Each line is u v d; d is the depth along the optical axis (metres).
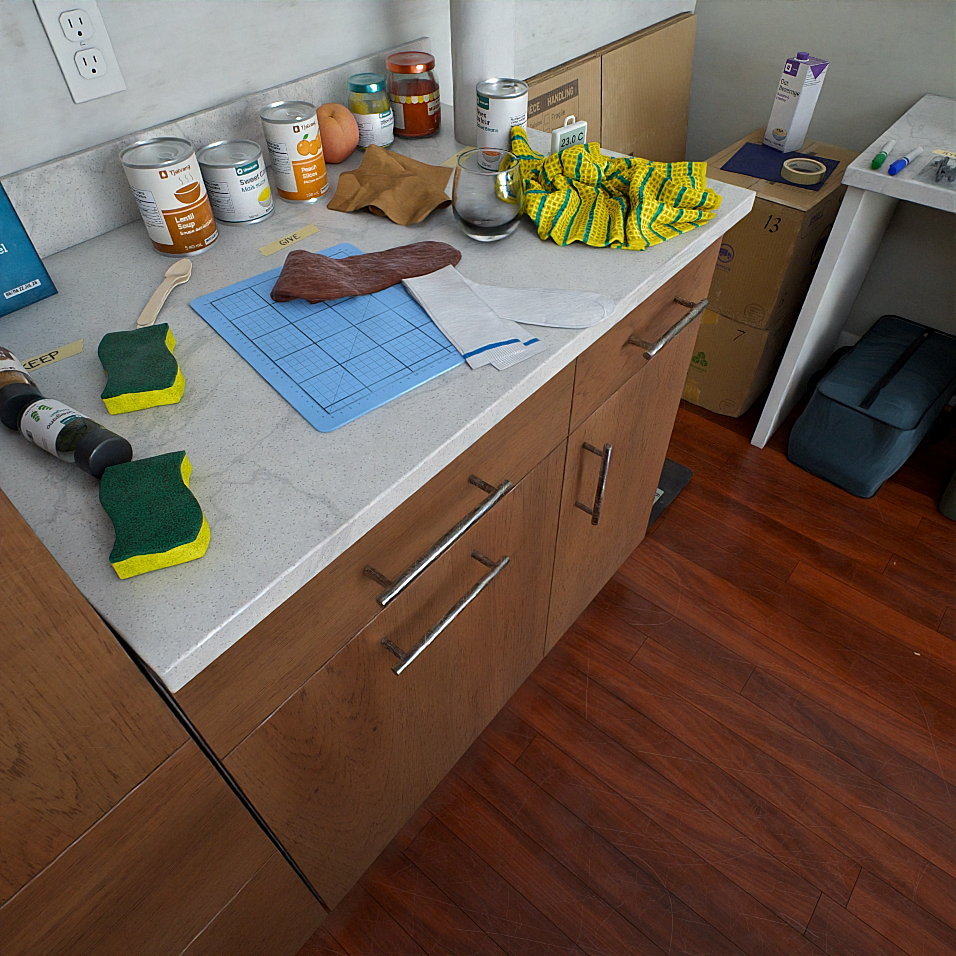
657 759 1.336
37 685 0.430
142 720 0.522
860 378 1.739
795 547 1.688
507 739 1.366
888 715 1.391
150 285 0.828
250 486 0.597
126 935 0.643
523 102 0.970
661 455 1.358
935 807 1.269
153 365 0.674
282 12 0.987
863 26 1.660
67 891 0.546
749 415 2.027
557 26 1.466
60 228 0.875
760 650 1.496
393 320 0.765
